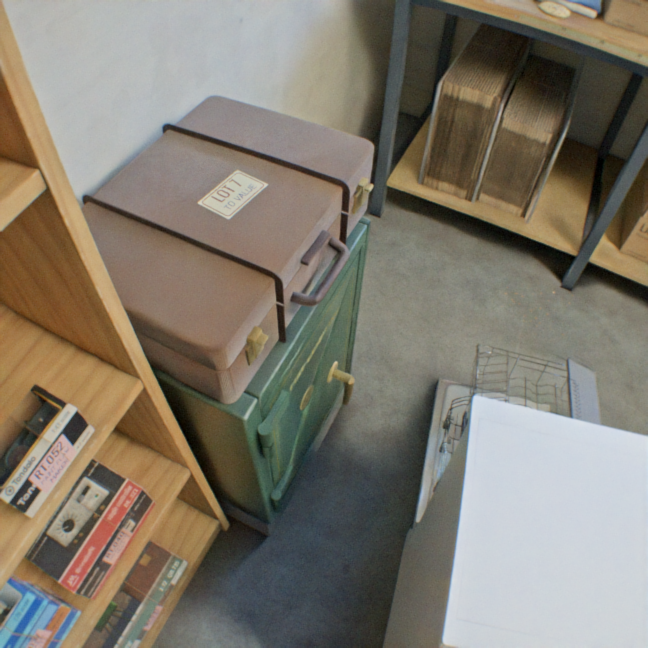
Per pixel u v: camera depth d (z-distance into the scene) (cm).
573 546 69.2
